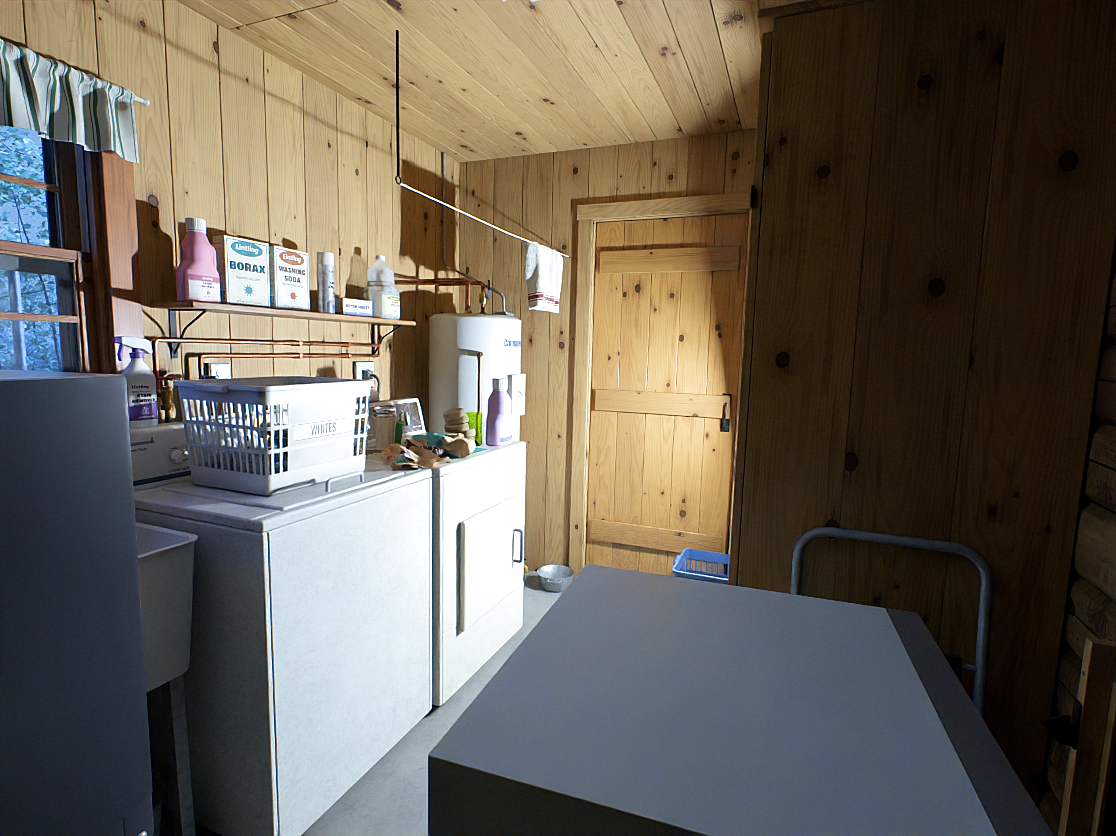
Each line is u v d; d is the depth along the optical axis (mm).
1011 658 1192
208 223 1998
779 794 570
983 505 1184
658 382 3109
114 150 1625
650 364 3115
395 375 2987
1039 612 1166
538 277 2761
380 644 1787
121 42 1711
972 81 1121
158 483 1646
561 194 3178
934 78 1143
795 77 1235
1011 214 1119
